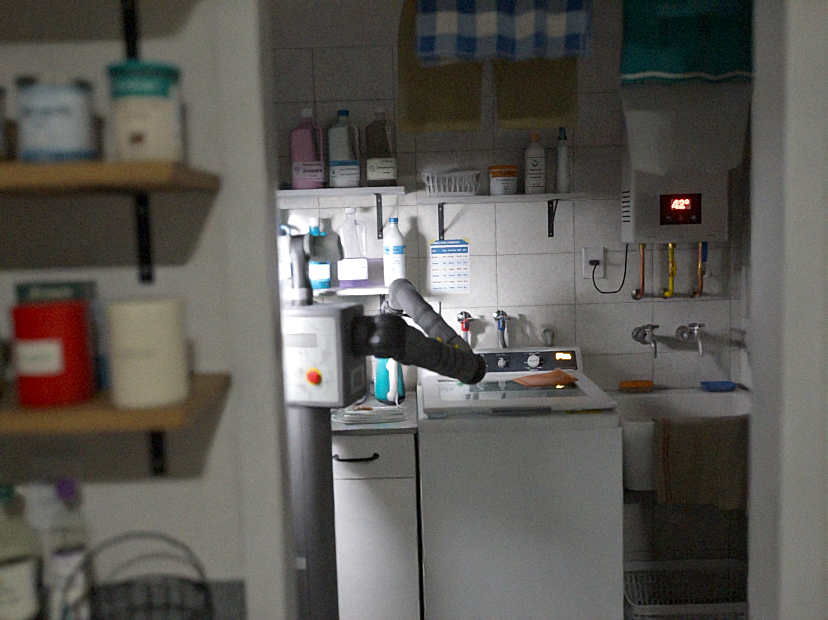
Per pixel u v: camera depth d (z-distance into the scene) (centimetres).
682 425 247.6
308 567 214.2
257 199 115.0
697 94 210.1
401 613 252.8
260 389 117.7
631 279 296.6
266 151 117.3
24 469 120.1
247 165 114.5
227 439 119.6
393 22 288.5
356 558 251.1
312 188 278.7
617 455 234.1
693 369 299.9
